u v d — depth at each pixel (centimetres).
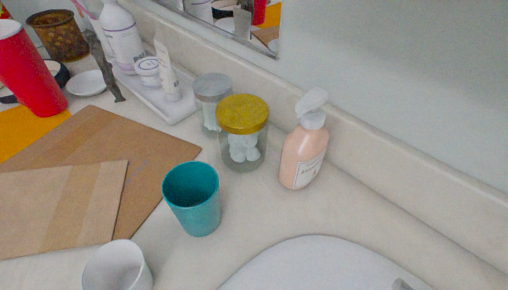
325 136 35.8
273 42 41.1
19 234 36.0
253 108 38.0
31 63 45.9
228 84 43.1
